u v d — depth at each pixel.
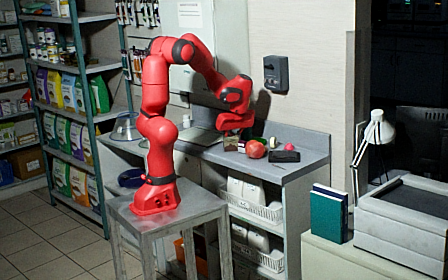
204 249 3.336
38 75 3.989
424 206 1.987
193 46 2.142
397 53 6.158
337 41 2.313
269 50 2.622
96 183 3.649
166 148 2.161
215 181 2.824
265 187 2.888
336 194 2.082
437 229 1.790
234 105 2.516
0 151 4.429
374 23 6.611
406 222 1.874
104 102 3.610
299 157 2.465
